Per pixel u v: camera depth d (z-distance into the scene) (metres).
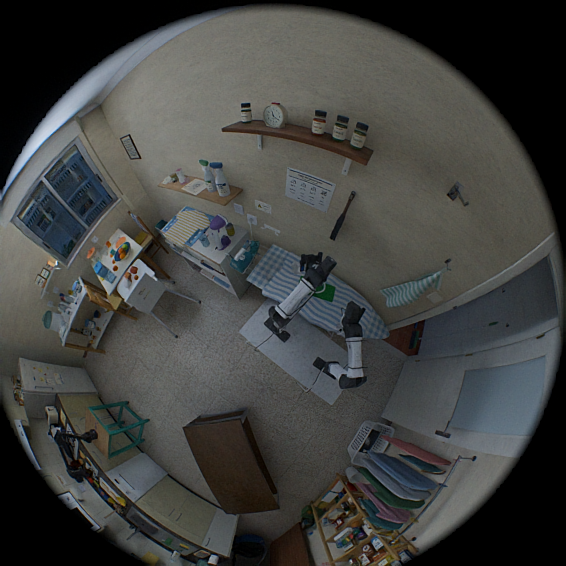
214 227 1.046
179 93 0.369
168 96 0.381
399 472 0.585
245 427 1.400
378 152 0.397
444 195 0.345
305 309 1.081
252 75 0.273
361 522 0.476
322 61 0.158
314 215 0.870
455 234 0.416
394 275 0.865
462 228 0.370
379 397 1.624
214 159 0.810
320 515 0.926
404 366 1.708
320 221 0.884
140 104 0.404
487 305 0.807
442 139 0.191
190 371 1.726
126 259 1.396
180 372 1.714
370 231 0.738
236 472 1.002
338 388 1.009
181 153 0.841
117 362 1.680
